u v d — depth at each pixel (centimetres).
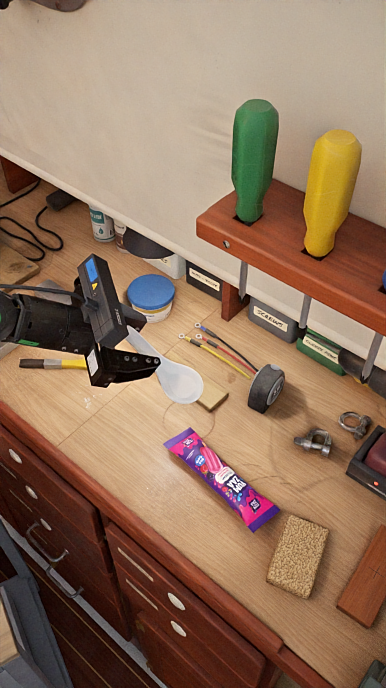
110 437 96.1
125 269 123.6
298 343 107.0
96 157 62.2
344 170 33.3
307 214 36.9
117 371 69.2
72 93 56.2
